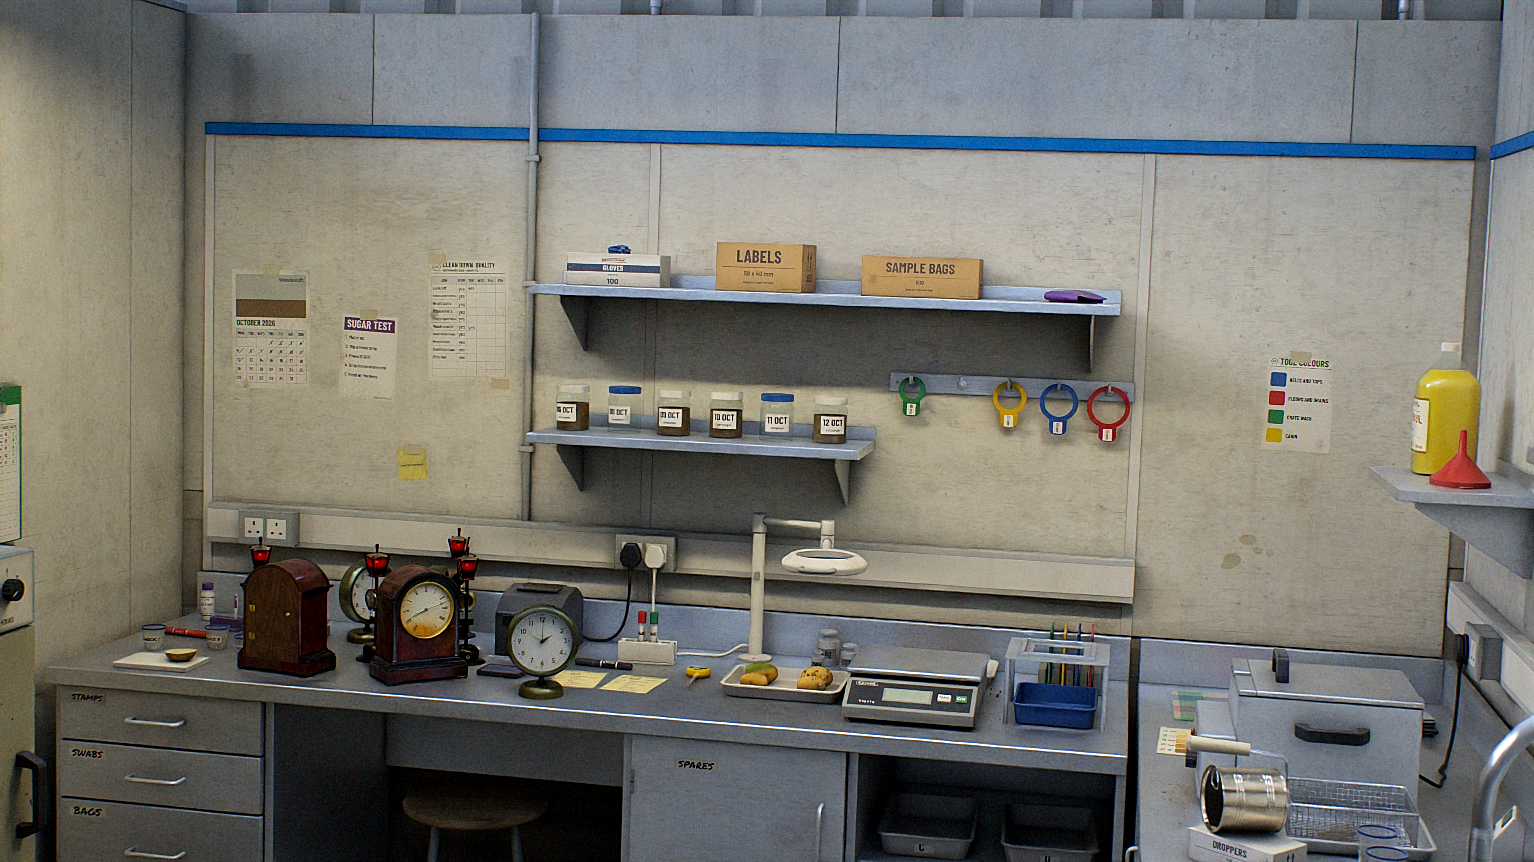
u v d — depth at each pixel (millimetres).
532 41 4326
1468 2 3988
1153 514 4145
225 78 4515
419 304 4455
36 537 4007
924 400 4228
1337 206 4013
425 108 4418
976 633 4214
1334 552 4073
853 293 4235
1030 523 4202
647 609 4367
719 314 4308
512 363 4419
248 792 3910
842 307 4249
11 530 3876
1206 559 4130
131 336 4349
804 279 4094
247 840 3920
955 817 3989
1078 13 4164
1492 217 3896
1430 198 3974
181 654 3962
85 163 4122
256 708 3891
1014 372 4182
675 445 4091
